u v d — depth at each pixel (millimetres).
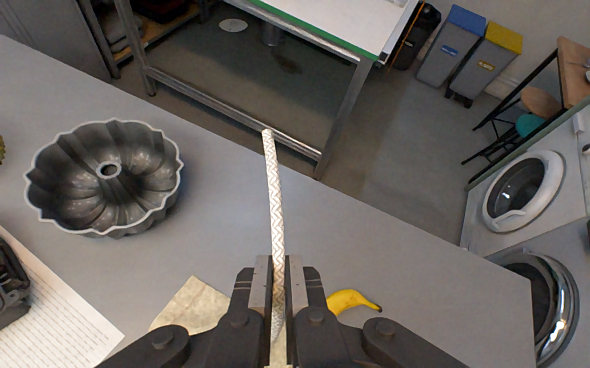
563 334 833
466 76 2270
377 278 638
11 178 588
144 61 1591
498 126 2361
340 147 1885
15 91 695
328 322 79
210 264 581
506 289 690
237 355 67
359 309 595
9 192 573
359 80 1084
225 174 695
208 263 581
